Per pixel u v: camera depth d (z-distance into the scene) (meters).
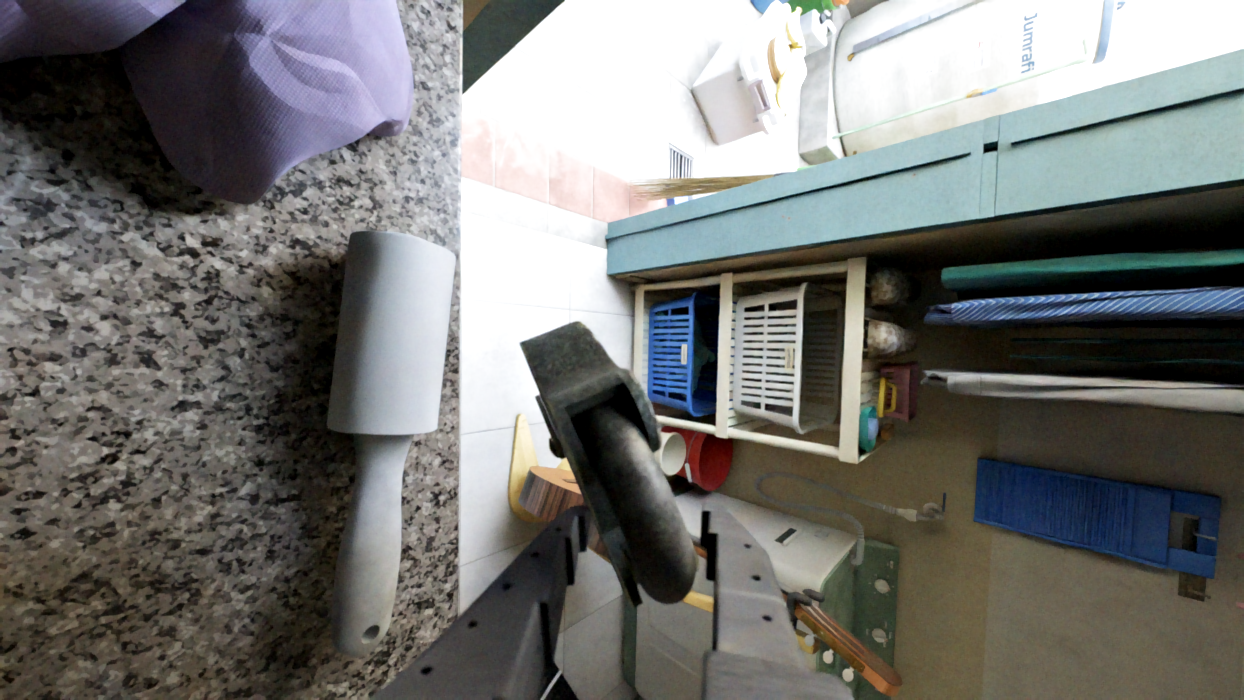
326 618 0.228
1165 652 1.032
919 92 2.498
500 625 0.072
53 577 0.161
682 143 1.913
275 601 0.211
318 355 0.220
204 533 0.191
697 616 1.446
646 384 1.711
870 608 1.410
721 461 1.870
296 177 0.210
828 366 1.547
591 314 1.551
